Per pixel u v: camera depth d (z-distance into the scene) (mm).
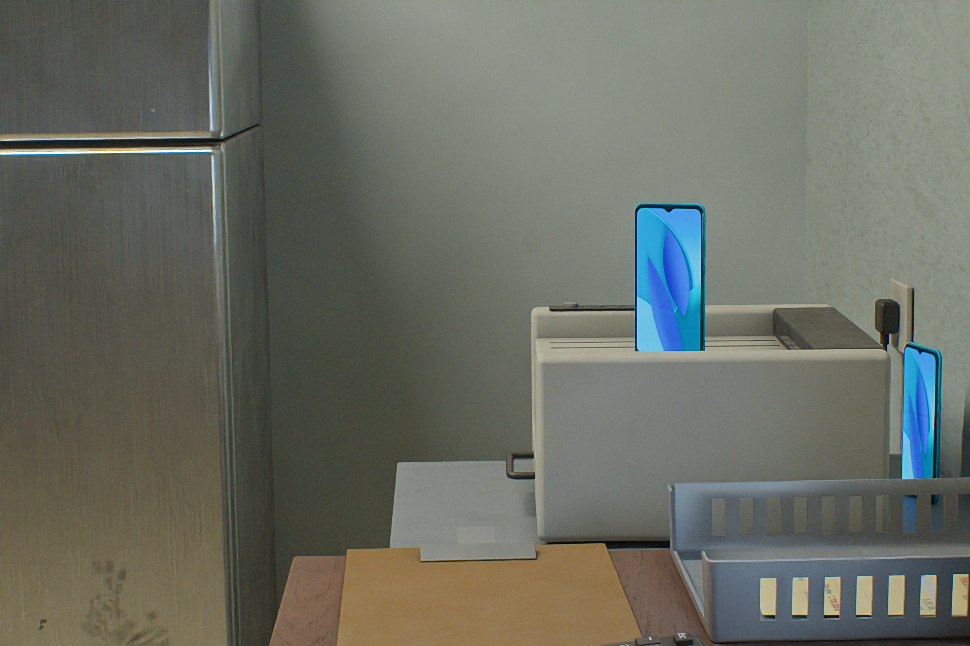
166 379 2365
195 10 2302
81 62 2307
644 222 1955
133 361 2360
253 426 2694
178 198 2334
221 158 2348
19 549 2390
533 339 2143
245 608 2546
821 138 2827
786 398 1823
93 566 2396
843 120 2671
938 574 1417
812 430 1828
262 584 2789
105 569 2397
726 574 1412
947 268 2136
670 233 1947
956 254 2098
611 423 1828
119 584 2400
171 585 2402
